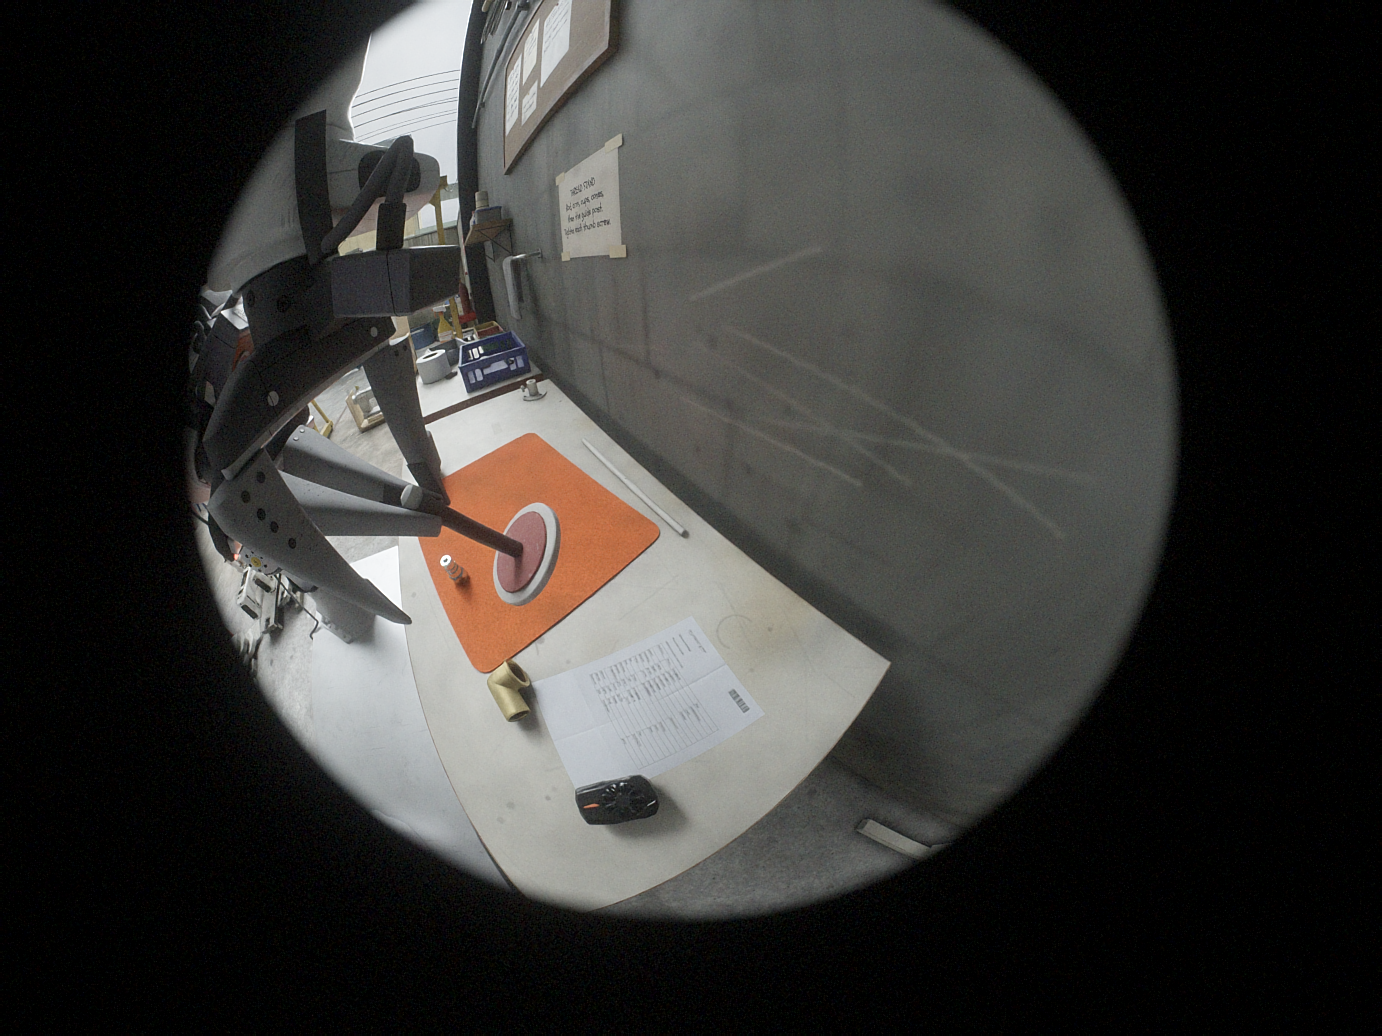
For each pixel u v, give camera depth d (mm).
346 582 76
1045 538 134
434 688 231
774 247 273
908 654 283
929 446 221
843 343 259
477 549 444
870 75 113
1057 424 119
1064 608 107
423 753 200
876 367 242
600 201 466
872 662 284
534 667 295
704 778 189
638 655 325
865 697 246
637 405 633
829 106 157
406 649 366
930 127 110
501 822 103
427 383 1103
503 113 692
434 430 775
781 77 165
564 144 487
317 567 61
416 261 68
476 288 1881
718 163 271
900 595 282
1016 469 156
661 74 247
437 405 916
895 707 315
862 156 165
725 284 342
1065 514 117
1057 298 96
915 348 206
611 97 328
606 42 244
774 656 317
